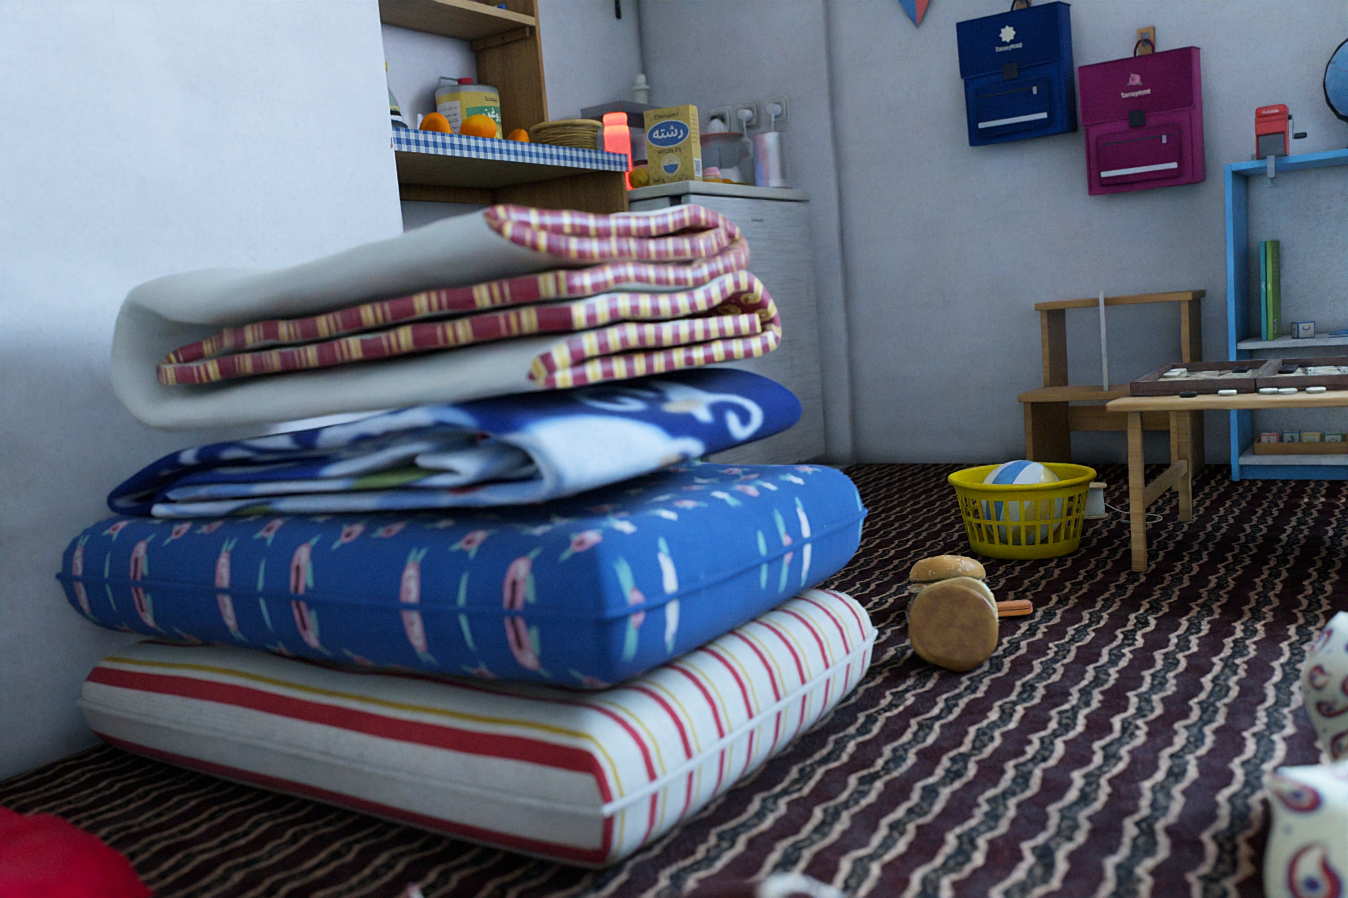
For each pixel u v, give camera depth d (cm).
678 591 107.8
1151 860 102.5
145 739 140.8
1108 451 319.5
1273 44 283.8
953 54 326.7
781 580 127.4
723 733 116.8
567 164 271.7
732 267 136.8
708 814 119.4
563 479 106.2
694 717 113.8
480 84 290.7
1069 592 192.2
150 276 163.3
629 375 121.0
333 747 120.6
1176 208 301.1
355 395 120.4
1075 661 157.4
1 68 146.4
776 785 125.1
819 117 347.3
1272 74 284.8
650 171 303.4
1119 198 308.3
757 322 141.2
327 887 110.4
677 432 119.9
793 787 124.2
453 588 108.9
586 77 353.1
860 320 354.0
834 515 139.2
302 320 125.9
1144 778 119.2
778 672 127.2
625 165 291.1
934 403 344.9
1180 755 124.1
